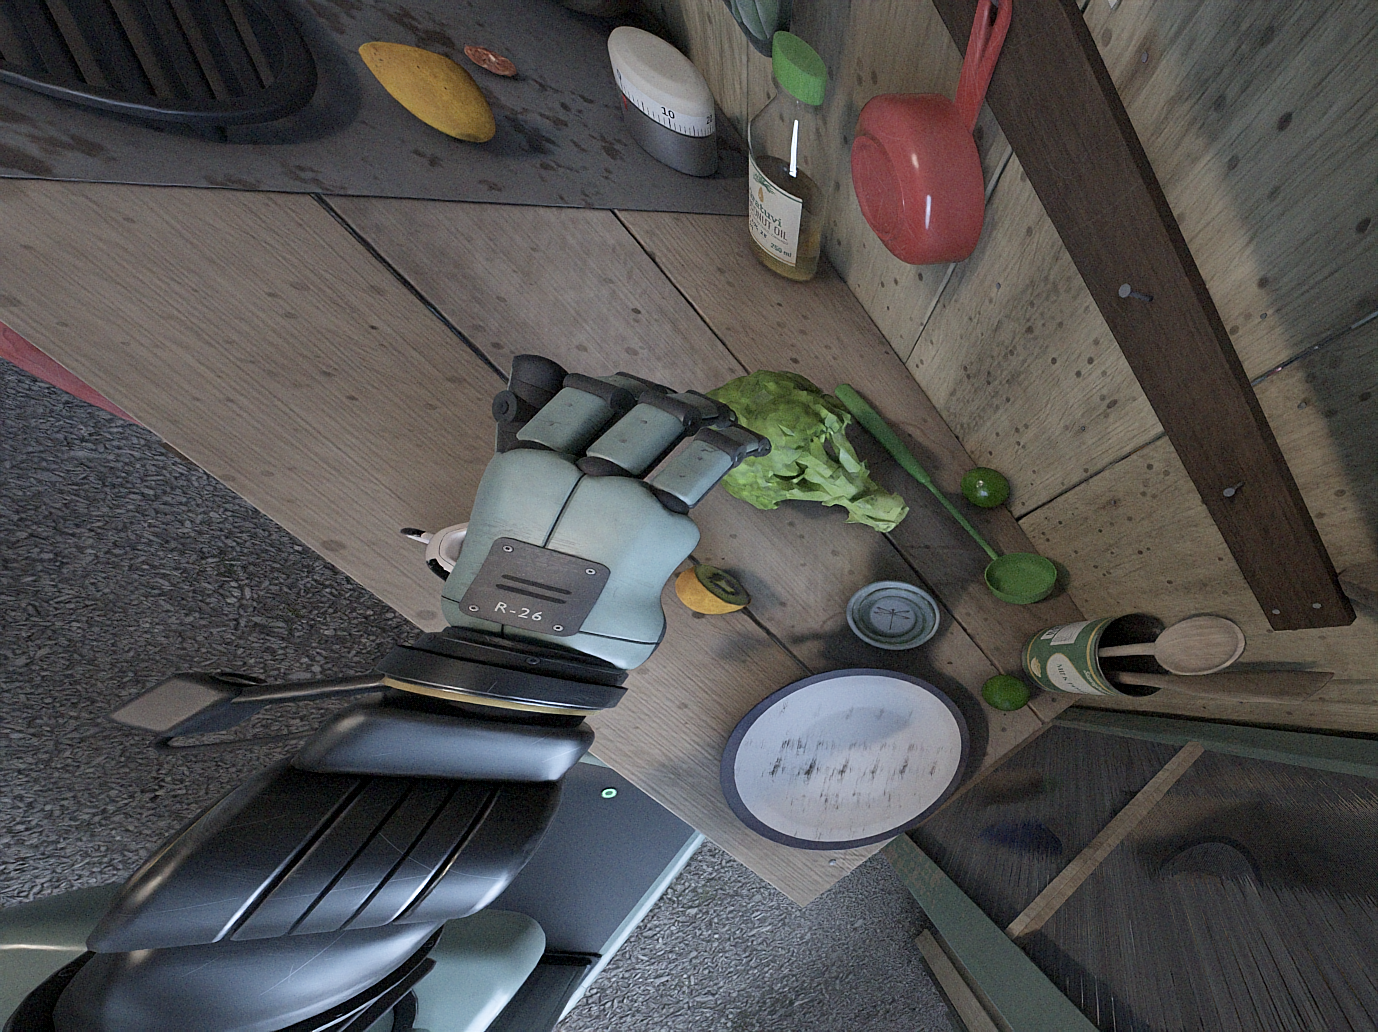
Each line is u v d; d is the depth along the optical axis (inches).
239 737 28.16
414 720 5.45
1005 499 19.99
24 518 24.99
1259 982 11.00
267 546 29.19
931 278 15.72
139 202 9.79
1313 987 10.43
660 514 6.61
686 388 15.02
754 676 15.49
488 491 5.97
